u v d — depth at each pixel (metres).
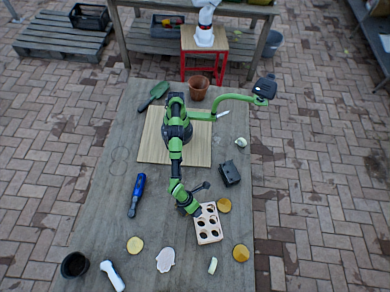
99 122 2.282
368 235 1.803
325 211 1.890
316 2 3.714
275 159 2.134
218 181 1.141
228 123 1.336
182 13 3.401
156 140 1.241
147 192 1.096
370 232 1.816
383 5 2.947
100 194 1.081
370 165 2.140
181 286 0.898
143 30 2.733
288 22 3.381
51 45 2.669
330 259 1.699
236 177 1.086
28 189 1.891
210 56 2.522
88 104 2.400
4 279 1.560
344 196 1.967
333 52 3.035
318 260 1.692
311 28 3.317
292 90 2.628
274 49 2.795
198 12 2.067
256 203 1.903
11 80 2.537
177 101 0.962
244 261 0.953
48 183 1.925
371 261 1.708
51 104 2.385
